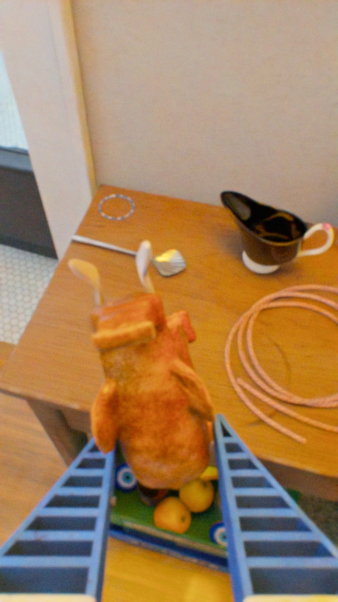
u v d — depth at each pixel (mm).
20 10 464
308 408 431
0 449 1177
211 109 513
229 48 455
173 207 594
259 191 588
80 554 142
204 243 556
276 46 441
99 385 444
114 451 175
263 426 420
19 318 1417
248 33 439
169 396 149
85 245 554
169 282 520
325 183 551
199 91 500
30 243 1517
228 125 523
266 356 464
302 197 577
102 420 145
